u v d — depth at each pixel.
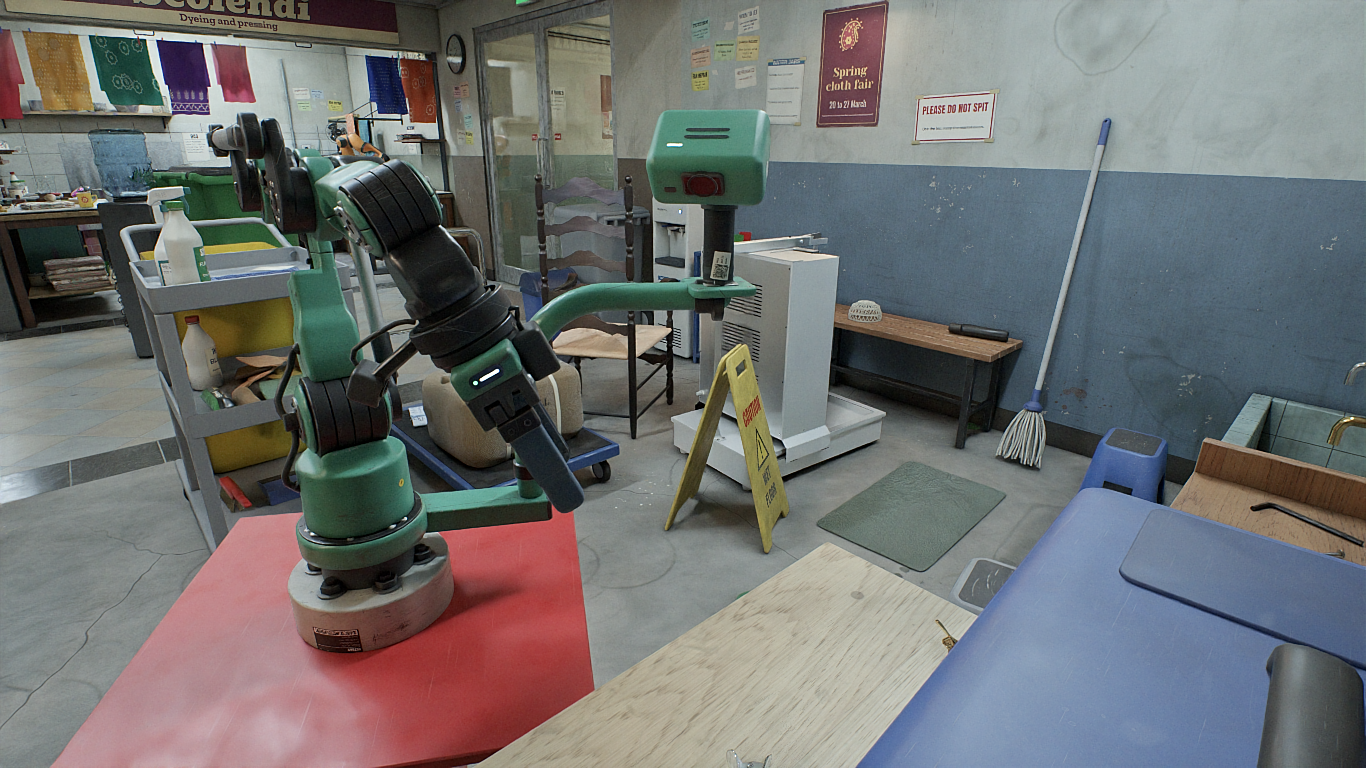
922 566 2.010
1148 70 2.303
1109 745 0.198
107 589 1.879
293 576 0.607
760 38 3.481
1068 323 2.689
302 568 0.619
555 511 0.809
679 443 2.755
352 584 0.588
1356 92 1.934
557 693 0.537
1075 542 0.303
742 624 0.513
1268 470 0.797
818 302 2.363
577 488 0.382
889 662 0.475
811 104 3.346
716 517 2.289
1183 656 0.233
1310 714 0.185
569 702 0.529
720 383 2.075
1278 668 0.206
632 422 2.866
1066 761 0.193
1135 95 2.348
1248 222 2.195
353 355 0.369
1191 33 2.191
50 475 2.537
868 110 3.124
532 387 0.355
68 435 2.897
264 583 0.669
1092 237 2.554
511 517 0.657
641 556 2.068
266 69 7.375
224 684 0.540
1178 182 2.313
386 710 0.518
